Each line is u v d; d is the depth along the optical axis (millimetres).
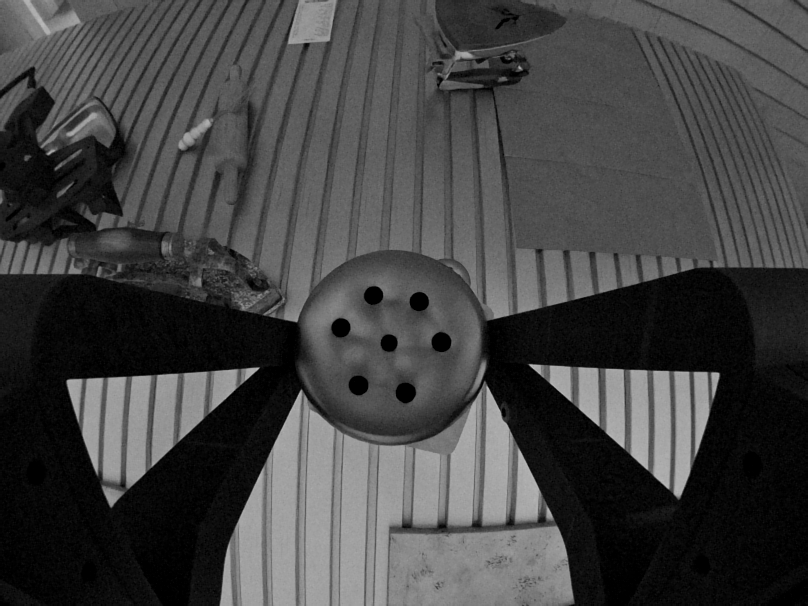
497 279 430
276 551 337
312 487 359
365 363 75
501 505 365
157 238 258
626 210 469
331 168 468
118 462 345
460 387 73
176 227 423
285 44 530
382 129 475
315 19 534
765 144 555
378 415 72
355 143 467
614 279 441
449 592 322
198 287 296
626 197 475
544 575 330
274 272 416
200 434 61
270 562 343
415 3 559
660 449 388
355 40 537
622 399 402
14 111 233
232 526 53
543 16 390
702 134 536
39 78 494
